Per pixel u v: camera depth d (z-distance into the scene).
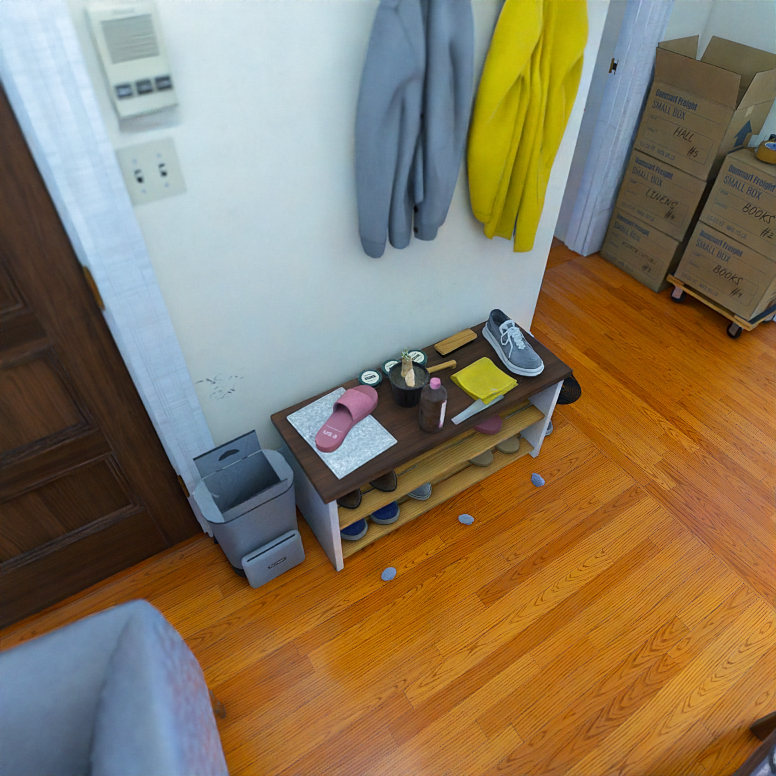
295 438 1.565
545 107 1.363
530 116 1.356
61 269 1.071
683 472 2.043
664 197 2.563
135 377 1.322
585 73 1.497
